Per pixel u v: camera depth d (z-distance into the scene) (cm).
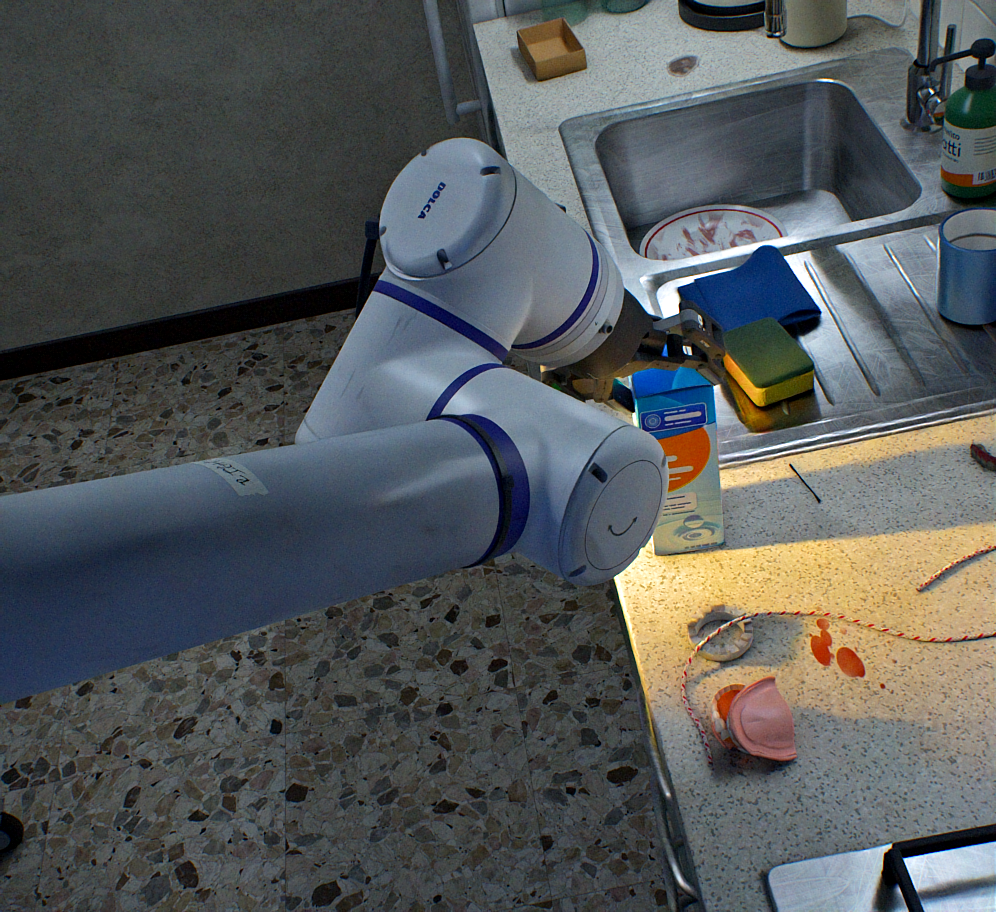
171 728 233.1
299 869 208.1
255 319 317.2
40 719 239.9
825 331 142.0
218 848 213.5
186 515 59.9
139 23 269.6
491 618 239.0
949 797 99.6
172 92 279.7
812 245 153.1
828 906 94.3
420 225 85.8
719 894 97.0
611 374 104.6
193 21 270.5
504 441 75.4
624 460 76.3
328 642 241.5
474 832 207.5
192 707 235.8
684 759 105.7
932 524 119.3
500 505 73.8
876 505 122.1
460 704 226.1
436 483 70.5
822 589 116.0
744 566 119.4
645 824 203.5
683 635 114.8
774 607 115.4
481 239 83.3
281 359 307.9
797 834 99.4
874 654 110.0
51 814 224.1
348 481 66.8
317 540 64.4
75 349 317.1
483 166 84.2
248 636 246.0
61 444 298.3
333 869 207.0
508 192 84.1
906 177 161.3
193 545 59.5
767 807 101.4
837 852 97.8
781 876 96.5
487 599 242.5
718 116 181.8
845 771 102.6
